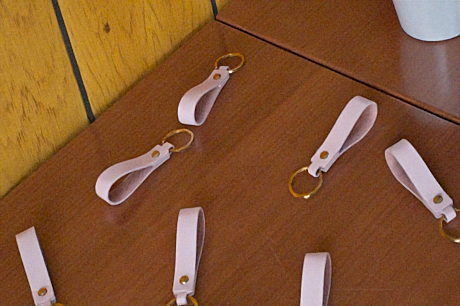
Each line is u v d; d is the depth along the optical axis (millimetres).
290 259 885
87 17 1061
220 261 902
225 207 946
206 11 1168
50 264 950
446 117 962
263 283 874
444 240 859
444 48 1026
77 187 1014
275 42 1101
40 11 1022
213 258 907
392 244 869
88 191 1006
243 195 951
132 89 1101
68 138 1085
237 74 1076
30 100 1041
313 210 918
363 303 834
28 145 1054
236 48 1107
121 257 934
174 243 930
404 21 1042
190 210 919
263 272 882
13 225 998
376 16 1087
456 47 1023
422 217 882
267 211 930
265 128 1008
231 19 1145
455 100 971
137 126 1056
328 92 1022
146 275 912
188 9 1149
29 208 1010
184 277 885
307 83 1039
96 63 1084
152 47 1129
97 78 1090
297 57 1072
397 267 851
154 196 979
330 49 1068
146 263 922
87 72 1079
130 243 944
